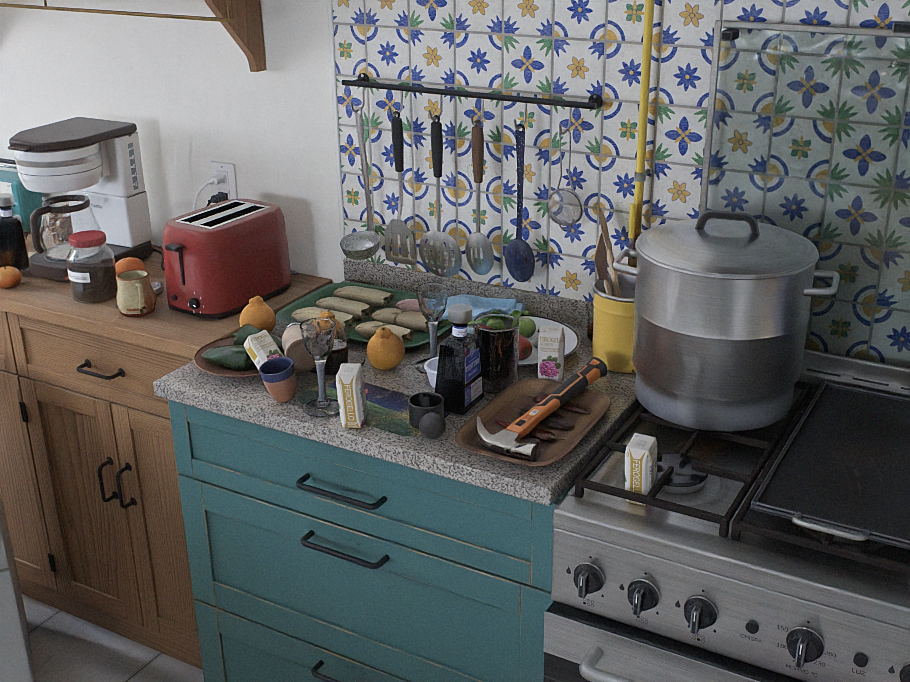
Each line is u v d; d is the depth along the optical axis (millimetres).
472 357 1845
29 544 2766
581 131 2077
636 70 1982
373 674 2019
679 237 1746
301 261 2544
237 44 2333
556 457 1685
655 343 1754
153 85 2580
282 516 1991
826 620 1452
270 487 1979
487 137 2182
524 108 2065
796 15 1814
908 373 1874
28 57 2755
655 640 1600
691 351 1709
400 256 2392
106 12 2318
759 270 1644
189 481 2087
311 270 2538
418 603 1904
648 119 2003
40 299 2412
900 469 1633
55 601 2847
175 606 2550
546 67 2067
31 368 2492
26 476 2654
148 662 2659
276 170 2485
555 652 1682
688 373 1726
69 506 2621
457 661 1906
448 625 1886
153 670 2632
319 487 1925
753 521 1591
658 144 2011
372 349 2002
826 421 1776
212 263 2237
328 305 2269
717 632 1546
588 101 2045
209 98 2509
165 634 2598
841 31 1745
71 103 2737
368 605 1969
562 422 1801
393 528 1861
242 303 2318
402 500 1836
